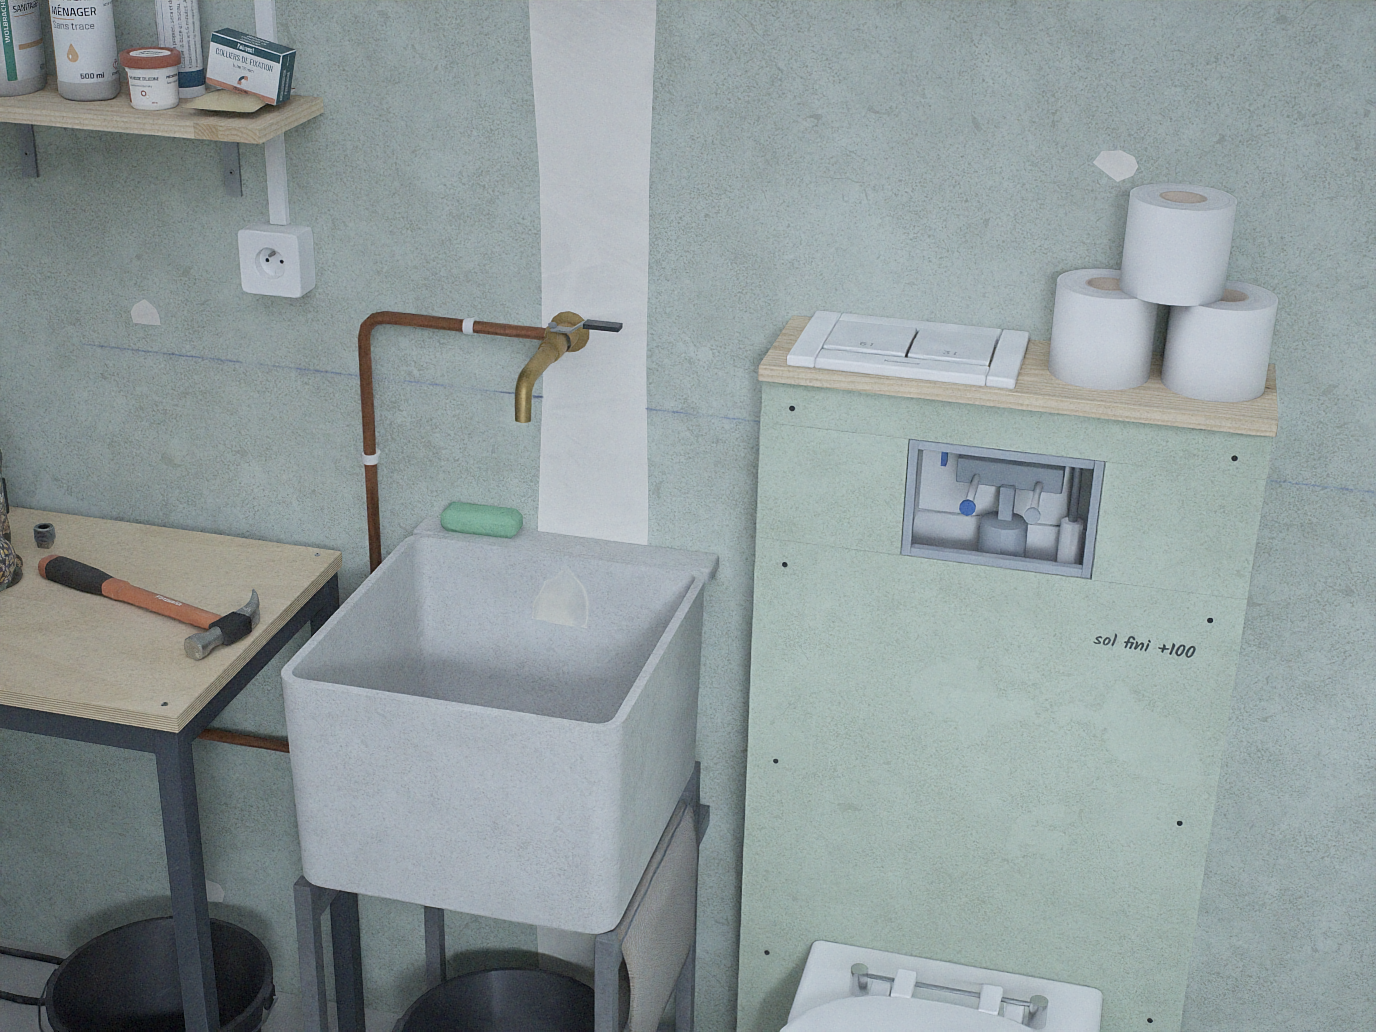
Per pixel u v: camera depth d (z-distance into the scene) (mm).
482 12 2184
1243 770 2322
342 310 2383
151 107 2187
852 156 2143
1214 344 1979
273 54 2158
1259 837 2353
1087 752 2174
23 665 2171
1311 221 2045
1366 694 2243
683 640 2246
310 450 2476
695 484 2356
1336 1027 2433
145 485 2564
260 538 2551
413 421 2421
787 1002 2424
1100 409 1997
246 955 2616
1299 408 2128
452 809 2086
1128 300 1988
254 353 2440
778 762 2284
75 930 2926
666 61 2153
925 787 2247
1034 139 2084
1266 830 2347
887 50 2086
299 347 2420
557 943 2697
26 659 2184
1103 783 2185
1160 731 2141
